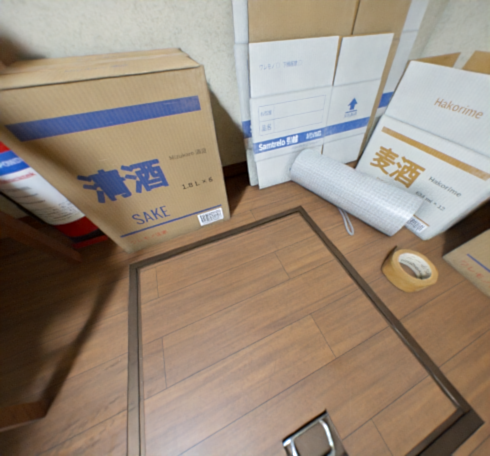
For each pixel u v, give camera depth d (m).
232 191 0.769
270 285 0.511
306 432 0.343
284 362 0.401
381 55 0.638
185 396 0.369
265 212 0.688
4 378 0.392
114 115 0.326
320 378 0.383
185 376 0.389
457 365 0.392
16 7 0.347
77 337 0.438
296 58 0.542
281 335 0.433
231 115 0.645
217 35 0.485
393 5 0.568
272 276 0.527
